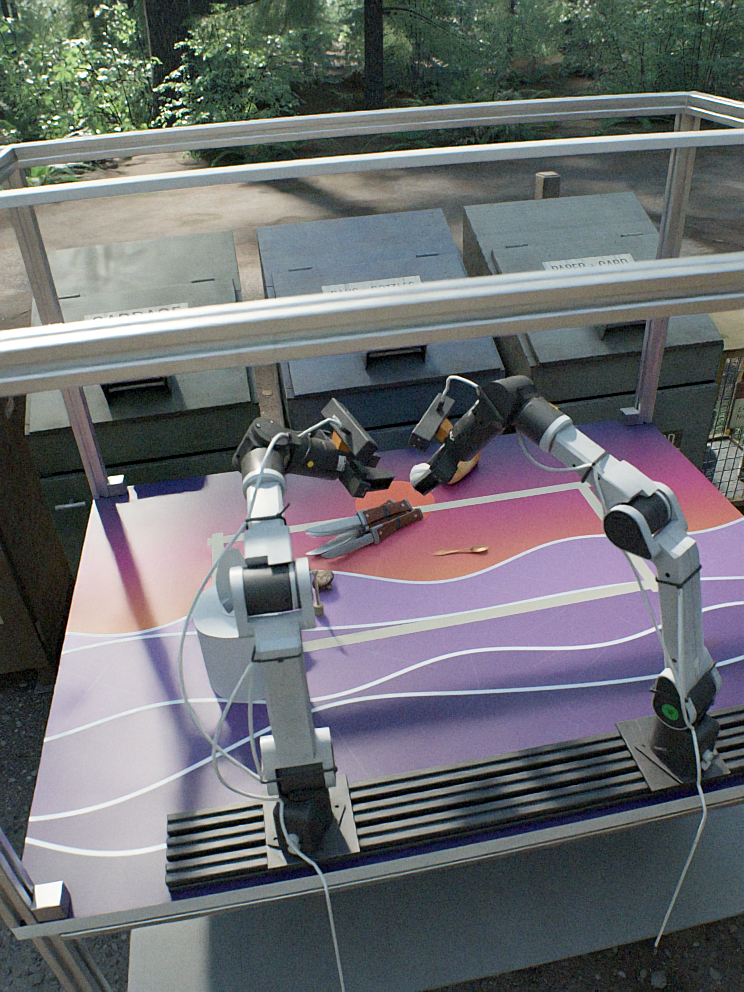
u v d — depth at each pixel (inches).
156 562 65.20
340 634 57.08
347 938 60.46
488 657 54.45
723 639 54.61
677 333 87.71
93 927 40.81
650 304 25.90
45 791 46.73
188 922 62.02
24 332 23.82
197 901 41.06
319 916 62.06
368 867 42.11
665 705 42.01
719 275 25.73
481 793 44.06
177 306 86.96
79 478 80.72
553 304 25.63
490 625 57.09
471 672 53.36
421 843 42.55
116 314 85.99
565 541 64.90
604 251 94.85
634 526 38.57
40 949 41.91
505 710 50.46
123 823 44.72
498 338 94.44
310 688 52.86
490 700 51.22
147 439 80.89
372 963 58.74
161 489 74.59
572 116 61.94
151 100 455.41
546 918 60.95
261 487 38.84
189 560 65.22
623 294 25.51
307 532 67.71
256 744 49.14
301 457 42.73
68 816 45.22
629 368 88.06
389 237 96.03
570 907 61.58
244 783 46.74
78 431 69.50
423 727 49.66
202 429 81.54
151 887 41.36
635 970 65.25
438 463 45.73
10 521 84.79
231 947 60.21
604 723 49.13
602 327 85.62
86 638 57.89
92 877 41.93
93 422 77.83
